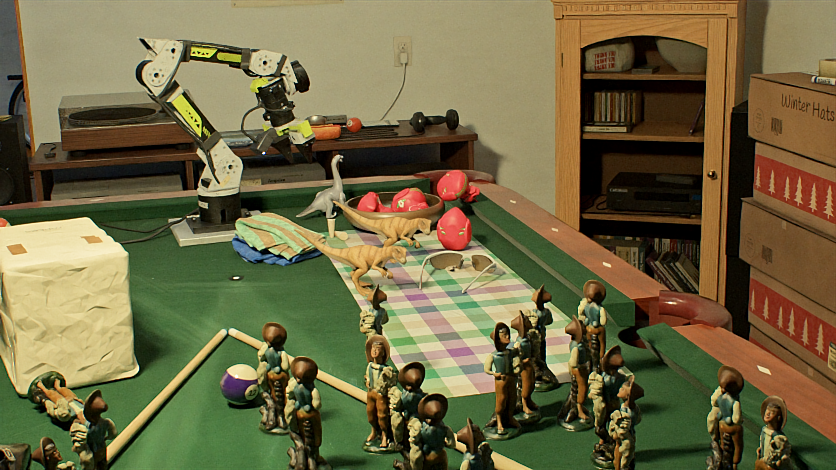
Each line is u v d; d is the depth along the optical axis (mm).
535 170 4669
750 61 4257
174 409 1601
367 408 1440
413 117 4139
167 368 1758
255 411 1586
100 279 1663
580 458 1413
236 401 1587
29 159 7996
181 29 4213
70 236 1764
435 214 2515
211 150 2522
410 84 4463
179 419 1566
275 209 2803
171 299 2105
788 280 3314
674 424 1503
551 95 4608
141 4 4160
